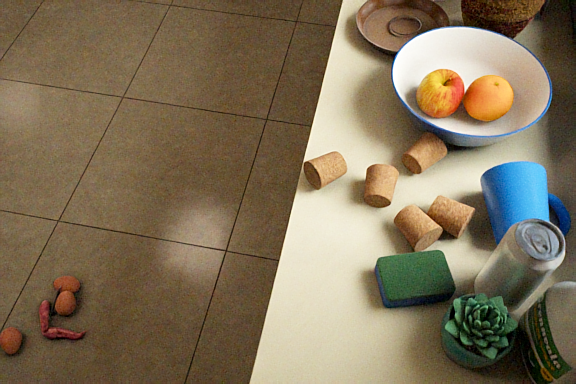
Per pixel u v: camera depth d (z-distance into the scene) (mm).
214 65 2297
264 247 1802
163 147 2051
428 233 751
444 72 886
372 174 812
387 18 1067
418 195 839
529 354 670
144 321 1667
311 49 2342
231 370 1579
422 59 948
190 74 2268
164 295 1714
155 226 1856
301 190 848
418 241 752
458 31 937
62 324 1667
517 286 653
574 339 581
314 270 770
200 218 1871
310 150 893
